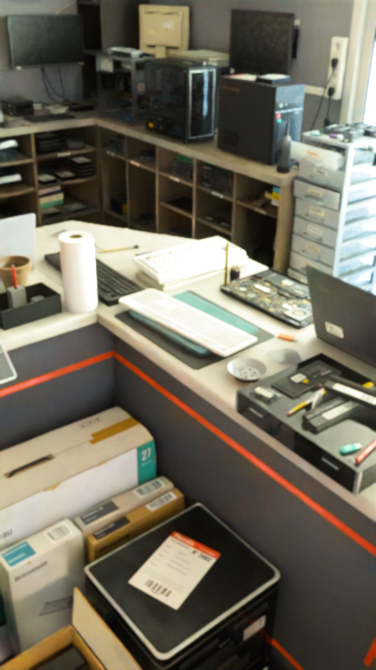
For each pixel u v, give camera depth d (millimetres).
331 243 3155
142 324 1936
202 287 2172
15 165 4391
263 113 3224
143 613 1619
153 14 4234
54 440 1992
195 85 3589
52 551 1798
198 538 1834
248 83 3244
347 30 3373
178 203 3991
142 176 4310
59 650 1549
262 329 1922
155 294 2046
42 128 4071
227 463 1810
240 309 2038
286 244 3339
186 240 2540
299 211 3233
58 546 1806
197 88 3581
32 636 1882
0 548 1796
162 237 2563
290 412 1455
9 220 2076
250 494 1765
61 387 2079
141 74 3952
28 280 2196
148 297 2021
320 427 1409
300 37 3617
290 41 3469
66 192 4921
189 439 1935
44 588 1835
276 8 3689
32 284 2024
